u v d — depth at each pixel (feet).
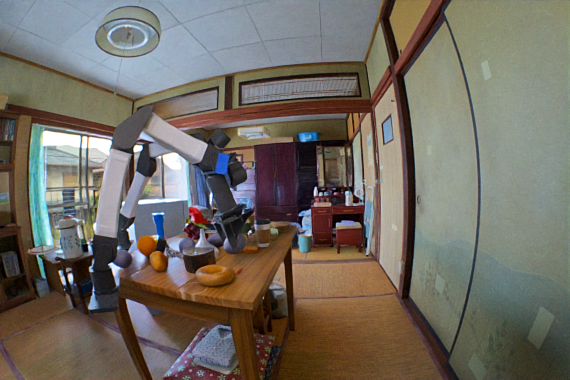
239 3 4.606
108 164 1.329
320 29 6.029
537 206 1.238
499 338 1.428
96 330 3.234
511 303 1.417
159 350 3.236
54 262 3.993
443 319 3.060
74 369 1.852
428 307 3.773
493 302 1.744
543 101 0.998
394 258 6.130
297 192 15.798
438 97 3.326
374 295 5.532
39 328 2.310
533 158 1.273
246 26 5.719
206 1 4.300
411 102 4.638
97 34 2.782
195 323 4.424
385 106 6.403
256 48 7.088
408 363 2.764
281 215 16.017
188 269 1.984
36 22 2.102
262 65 8.434
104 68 6.052
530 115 1.222
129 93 8.860
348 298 5.571
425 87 3.768
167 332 3.893
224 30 5.780
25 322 2.169
